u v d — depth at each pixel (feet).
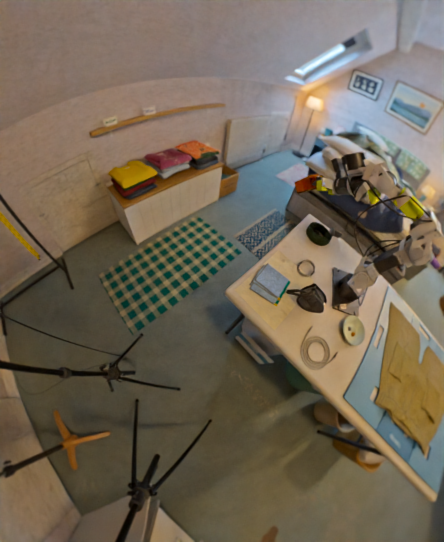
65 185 3.822
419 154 3.990
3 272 3.745
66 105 2.603
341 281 1.765
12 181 2.784
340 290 1.722
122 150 4.292
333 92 5.877
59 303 4.071
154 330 3.829
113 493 1.552
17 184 2.917
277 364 3.335
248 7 1.547
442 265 4.554
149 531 0.837
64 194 3.952
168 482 1.848
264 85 5.280
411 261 0.894
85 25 1.157
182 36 2.134
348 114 6.029
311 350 1.430
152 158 4.314
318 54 3.303
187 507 1.479
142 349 3.568
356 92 4.898
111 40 1.660
